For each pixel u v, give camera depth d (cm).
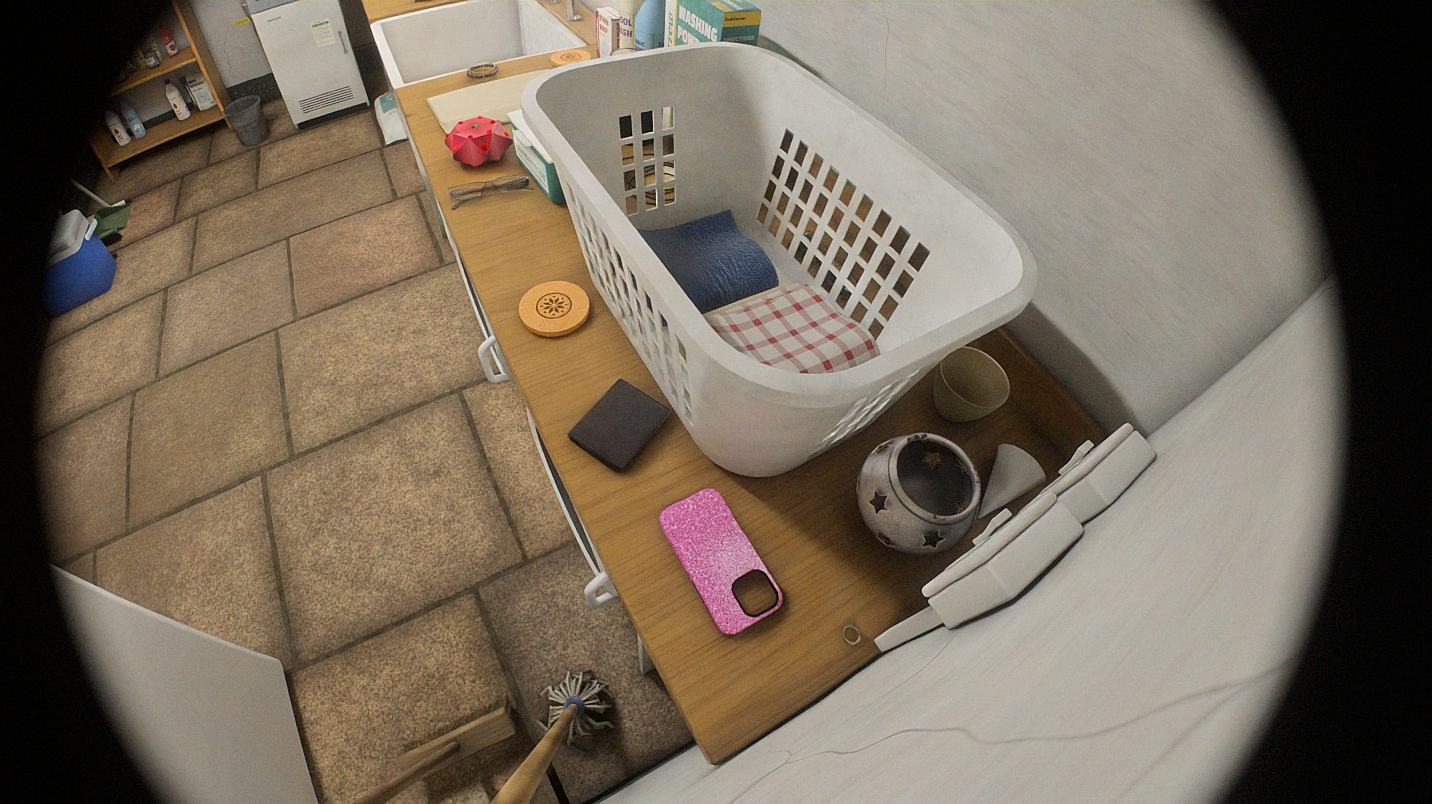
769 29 89.0
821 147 68.9
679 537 58.0
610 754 121.3
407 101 109.3
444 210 87.7
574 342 73.3
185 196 229.7
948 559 59.8
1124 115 46.9
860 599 56.6
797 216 93.0
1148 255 51.0
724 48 71.2
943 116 67.2
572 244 84.5
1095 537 28.7
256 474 152.3
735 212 87.8
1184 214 45.8
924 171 57.2
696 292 73.1
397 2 149.1
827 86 66.0
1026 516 32.8
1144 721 8.7
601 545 58.0
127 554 131.6
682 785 51.1
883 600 56.7
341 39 237.2
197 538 138.2
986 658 23.3
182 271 199.1
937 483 62.4
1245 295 42.9
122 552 131.6
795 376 38.4
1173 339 51.6
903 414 70.8
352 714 119.2
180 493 145.0
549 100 63.0
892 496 53.6
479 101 108.7
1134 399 58.5
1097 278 57.6
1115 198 51.8
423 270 206.2
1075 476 35.6
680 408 64.0
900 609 56.2
